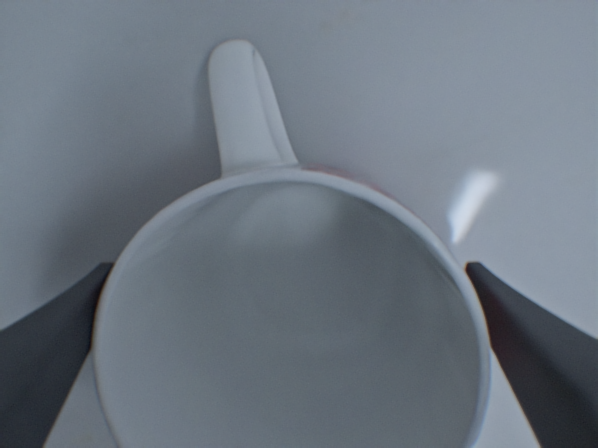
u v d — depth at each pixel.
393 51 0.176
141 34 0.184
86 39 0.186
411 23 0.174
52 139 0.194
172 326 0.146
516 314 0.096
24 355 0.083
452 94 0.177
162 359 0.135
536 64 0.172
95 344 0.103
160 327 0.138
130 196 0.194
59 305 0.099
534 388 0.086
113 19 0.184
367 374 0.166
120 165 0.192
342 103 0.181
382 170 0.183
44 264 0.202
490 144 0.178
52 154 0.195
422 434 0.118
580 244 0.180
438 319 0.135
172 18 0.182
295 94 0.182
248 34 0.180
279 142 0.153
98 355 0.104
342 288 0.186
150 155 0.191
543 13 0.170
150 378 0.126
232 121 0.111
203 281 0.173
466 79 0.175
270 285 0.188
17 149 0.196
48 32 0.187
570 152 0.176
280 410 0.157
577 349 0.084
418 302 0.159
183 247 0.146
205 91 0.185
